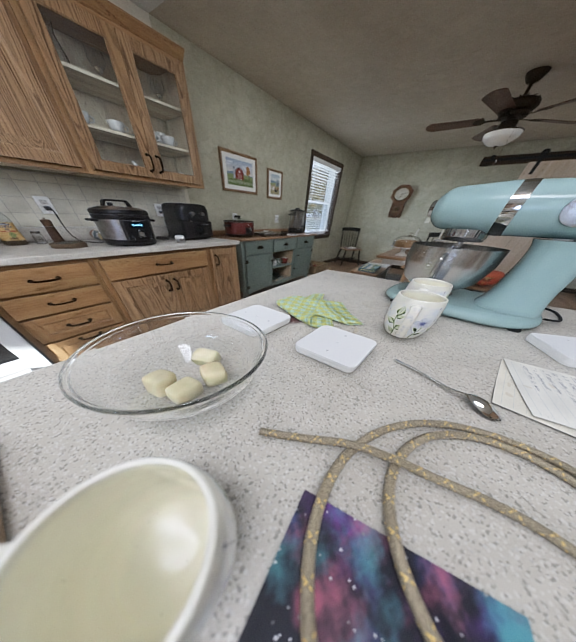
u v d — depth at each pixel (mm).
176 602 119
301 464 197
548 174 2908
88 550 116
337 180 3710
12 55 849
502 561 145
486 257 448
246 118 1980
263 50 1498
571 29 1241
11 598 79
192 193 1920
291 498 173
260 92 1968
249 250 2210
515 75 1640
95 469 186
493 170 3196
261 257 2410
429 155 3467
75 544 107
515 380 311
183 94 1312
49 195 1280
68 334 1200
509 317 457
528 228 407
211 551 81
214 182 2029
